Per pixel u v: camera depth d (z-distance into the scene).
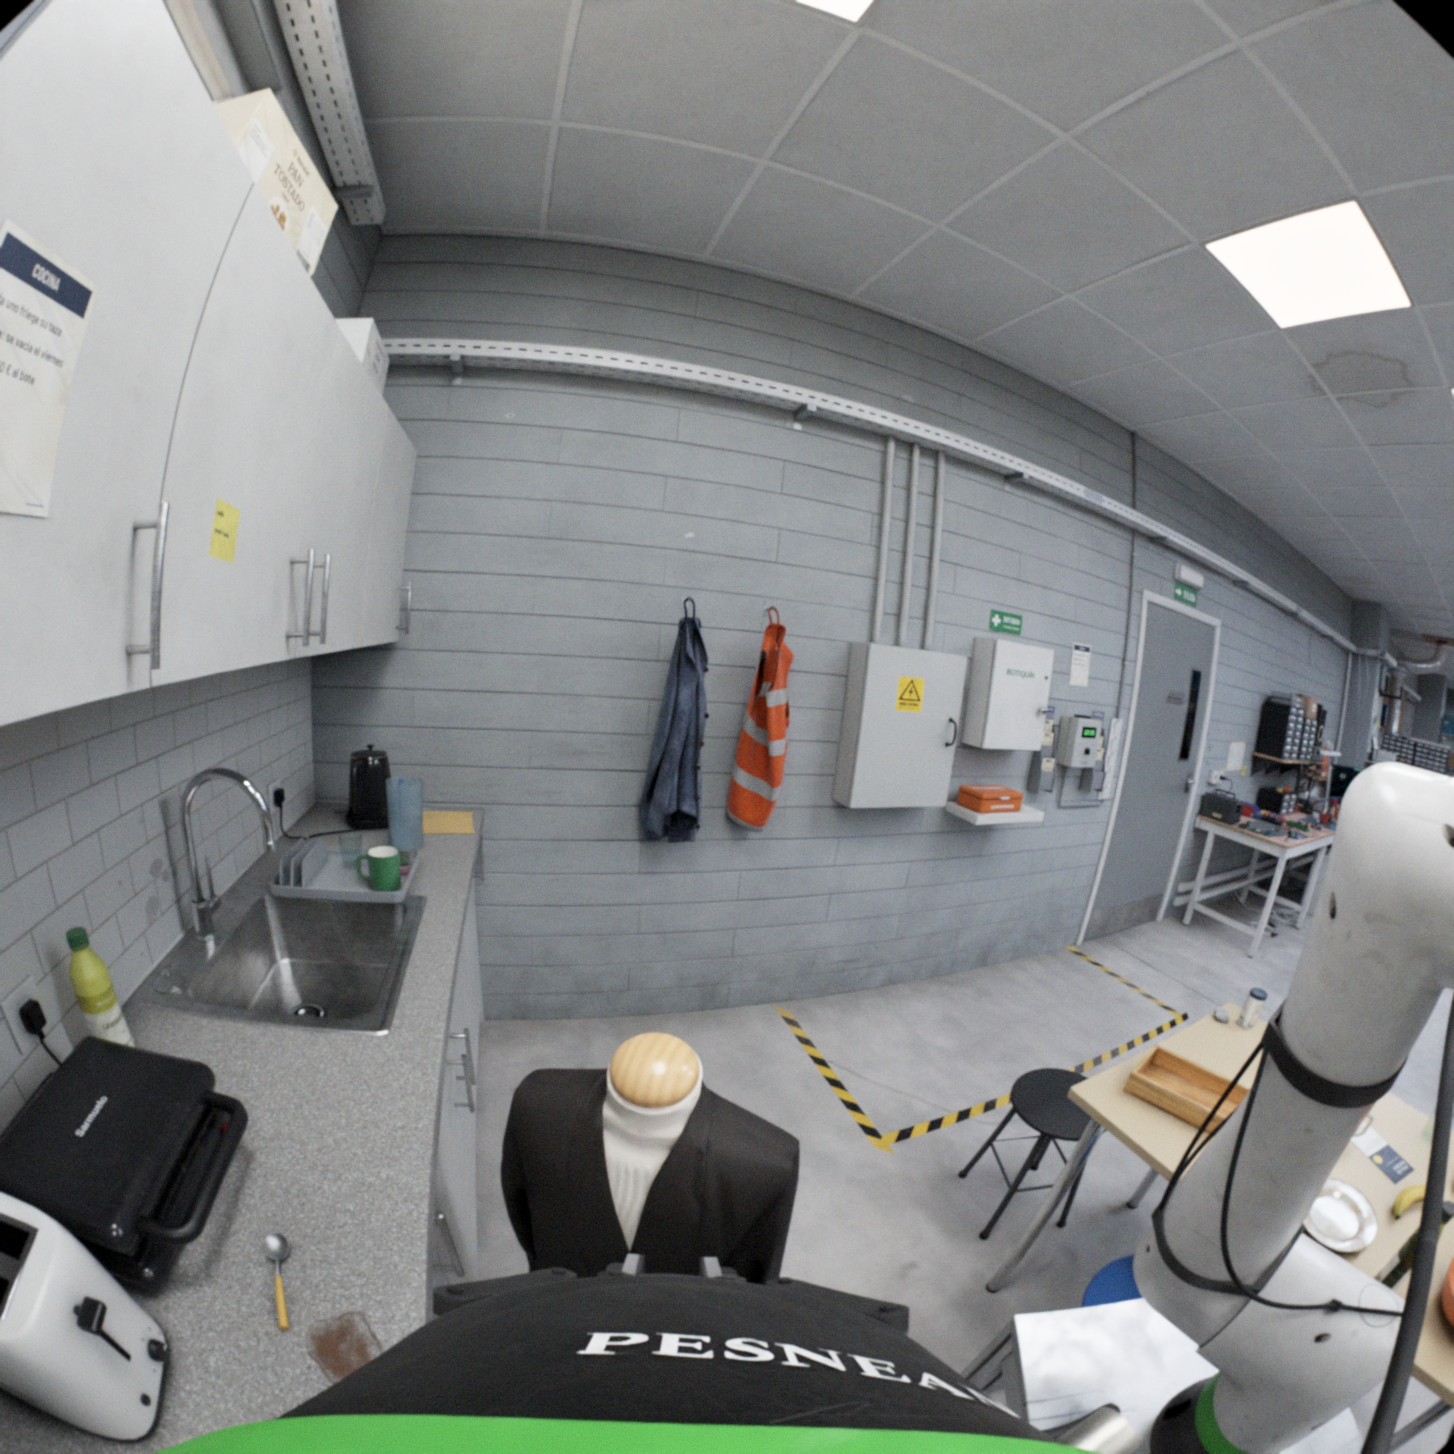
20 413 0.192
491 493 1.801
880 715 2.202
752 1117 0.687
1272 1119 0.218
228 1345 0.237
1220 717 3.214
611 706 2.064
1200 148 0.626
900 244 1.524
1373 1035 0.161
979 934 2.813
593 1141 0.630
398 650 1.819
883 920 2.597
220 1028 0.688
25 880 0.448
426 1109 0.666
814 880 2.442
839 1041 2.253
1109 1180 1.366
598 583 1.966
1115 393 2.184
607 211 1.472
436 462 1.723
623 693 2.067
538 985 2.190
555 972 2.199
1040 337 1.912
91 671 0.360
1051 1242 1.171
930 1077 2.014
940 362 2.147
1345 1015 0.178
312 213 0.568
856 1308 0.117
